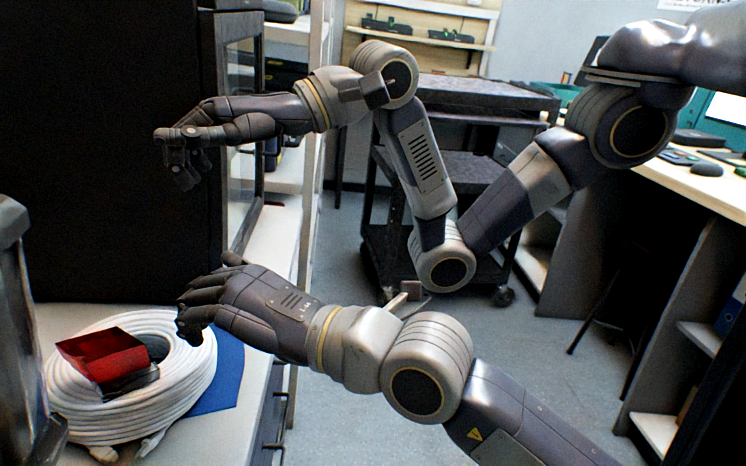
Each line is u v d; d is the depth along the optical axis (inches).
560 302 90.49
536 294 96.04
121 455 19.77
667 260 66.06
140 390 19.92
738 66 16.27
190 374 20.95
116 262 26.90
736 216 50.28
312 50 41.00
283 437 36.94
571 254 85.97
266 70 69.84
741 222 49.70
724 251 55.58
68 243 26.19
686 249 69.39
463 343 14.84
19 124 23.47
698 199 54.92
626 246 70.58
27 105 23.14
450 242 25.94
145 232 26.28
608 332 90.51
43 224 25.63
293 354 15.28
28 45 22.12
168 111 23.65
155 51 22.50
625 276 89.02
